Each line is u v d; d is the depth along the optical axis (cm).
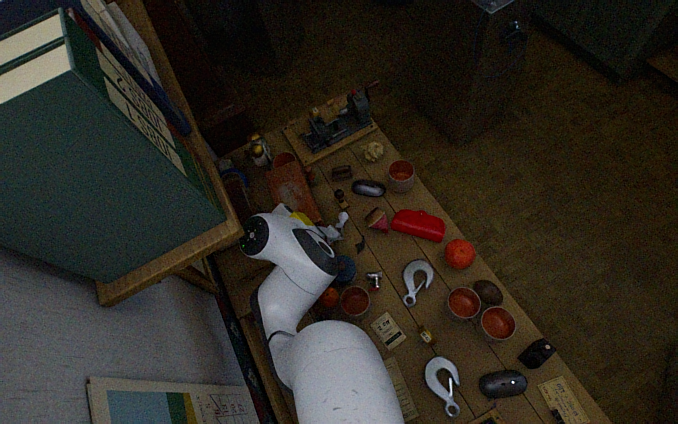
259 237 61.1
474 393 91.2
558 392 88.1
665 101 198.0
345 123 132.3
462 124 192.5
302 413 37.0
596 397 147.3
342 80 246.6
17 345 31.4
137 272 44.9
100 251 39.6
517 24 147.6
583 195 183.7
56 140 27.5
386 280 107.4
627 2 179.6
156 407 43.6
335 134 129.7
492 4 135.3
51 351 34.4
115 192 34.1
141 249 42.5
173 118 49.2
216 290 83.5
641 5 174.8
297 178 97.0
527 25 153.3
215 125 195.6
